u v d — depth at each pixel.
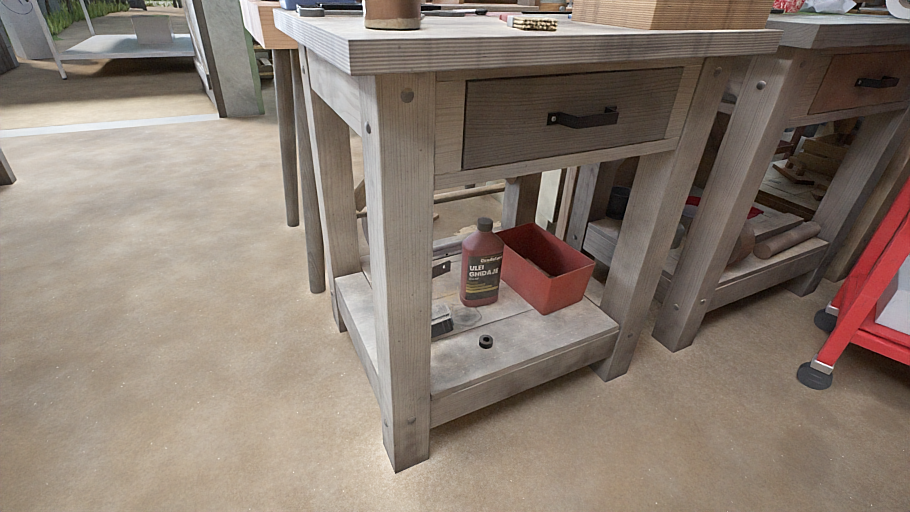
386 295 0.670
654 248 0.937
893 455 0.979
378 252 0.658
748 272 1.214
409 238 0.637
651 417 1.049
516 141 0.642
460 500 0.868
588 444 0.982
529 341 0.980
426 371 0.797
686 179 0.870
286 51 1.449
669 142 0.799
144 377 1.113
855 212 1.336
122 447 0.946
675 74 0.721
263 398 1.067
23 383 1.087
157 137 2.785
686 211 1.409
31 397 1.051
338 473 0.909
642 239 0.932
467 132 0.598
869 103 1.056
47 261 1.550
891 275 0.945
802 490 0.904
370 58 0.455
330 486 0.885
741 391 1.126
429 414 0.864
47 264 1.534
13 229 1.737
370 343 0.961
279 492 0.872
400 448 0.874
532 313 1.065
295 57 1.113
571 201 1.502
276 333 1.265
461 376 0.887
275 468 0.914
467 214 1.959
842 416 1.067
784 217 1.406
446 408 0.886
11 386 1.078
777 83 0.870
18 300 1.361
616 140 0.733
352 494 0.872
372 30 0.523
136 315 1.316
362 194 1.117
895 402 1.108
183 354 1.185
